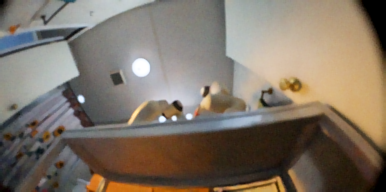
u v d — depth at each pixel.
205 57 1.500
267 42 0.485
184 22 1.252
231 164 0.398
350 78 0.129
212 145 0.336
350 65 0.123
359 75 0.103
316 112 0.203
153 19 1.240
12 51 0.494
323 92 0.224
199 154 0.366
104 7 0.815
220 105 0.596
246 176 0.434
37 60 0.810
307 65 0.273
